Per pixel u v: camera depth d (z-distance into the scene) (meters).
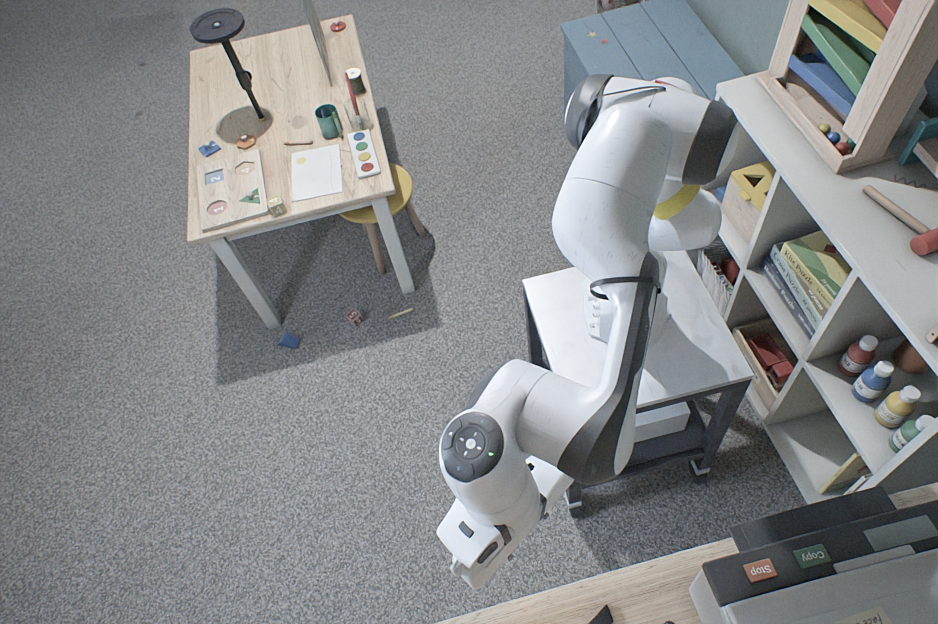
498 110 2.801
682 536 1.724
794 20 1.423
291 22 3.375
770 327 1.941
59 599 1.822
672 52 2.134
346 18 2.375
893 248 1.252
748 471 1.802
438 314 2.223
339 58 2.239
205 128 2.097
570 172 0.739
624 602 0.971
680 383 1.324
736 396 1.384
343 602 1.726
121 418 2.128
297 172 1.930
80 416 2.150
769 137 1.458
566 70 2.409
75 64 3.348
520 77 2.913
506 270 2.299
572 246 0.716
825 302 1.476
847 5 1.327
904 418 1.372
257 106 2.042
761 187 1.661
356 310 2.227
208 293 2.392
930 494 1.013
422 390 2.061
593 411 0.672
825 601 0.797
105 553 1.879
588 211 0.704
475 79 2.942
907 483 1.430
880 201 1.302
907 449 1.250
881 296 1.198
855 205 1.321
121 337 2.319
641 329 0.685
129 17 3.557
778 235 1.606
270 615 1.730
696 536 1.720
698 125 0.770
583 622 0.962
